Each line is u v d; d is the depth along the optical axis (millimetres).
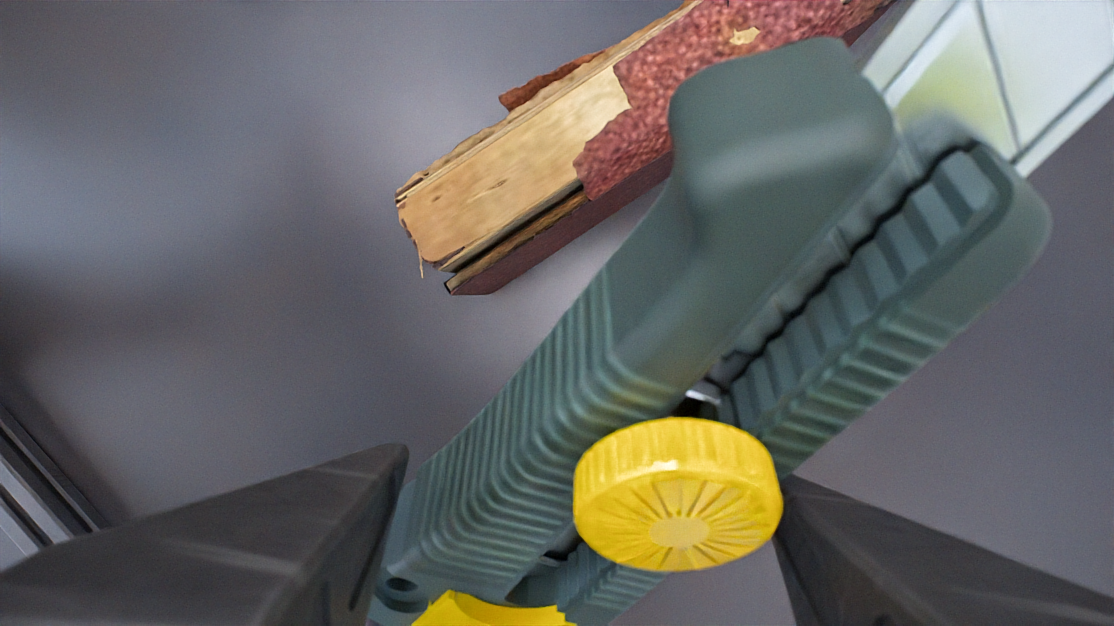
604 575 118
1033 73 66
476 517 104
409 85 286
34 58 296
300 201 290
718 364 94
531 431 94
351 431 290
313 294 290
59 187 296
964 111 68
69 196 296
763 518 85
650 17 278
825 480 277
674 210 79
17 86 297
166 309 294
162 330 295
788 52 72
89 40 294
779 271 69
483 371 286
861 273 78
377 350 288
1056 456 271
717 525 85
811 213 64
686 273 72
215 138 292
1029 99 68
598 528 87
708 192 63
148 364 295
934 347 76
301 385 291
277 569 67
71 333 297
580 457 92
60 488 291
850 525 92
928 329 74
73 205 296
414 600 130
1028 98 67
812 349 82
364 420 289
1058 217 269
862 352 77
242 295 292
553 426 90
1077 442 270
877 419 275
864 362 78
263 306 291
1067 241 269
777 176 62
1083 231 269
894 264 74
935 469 274
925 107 68
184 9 291
